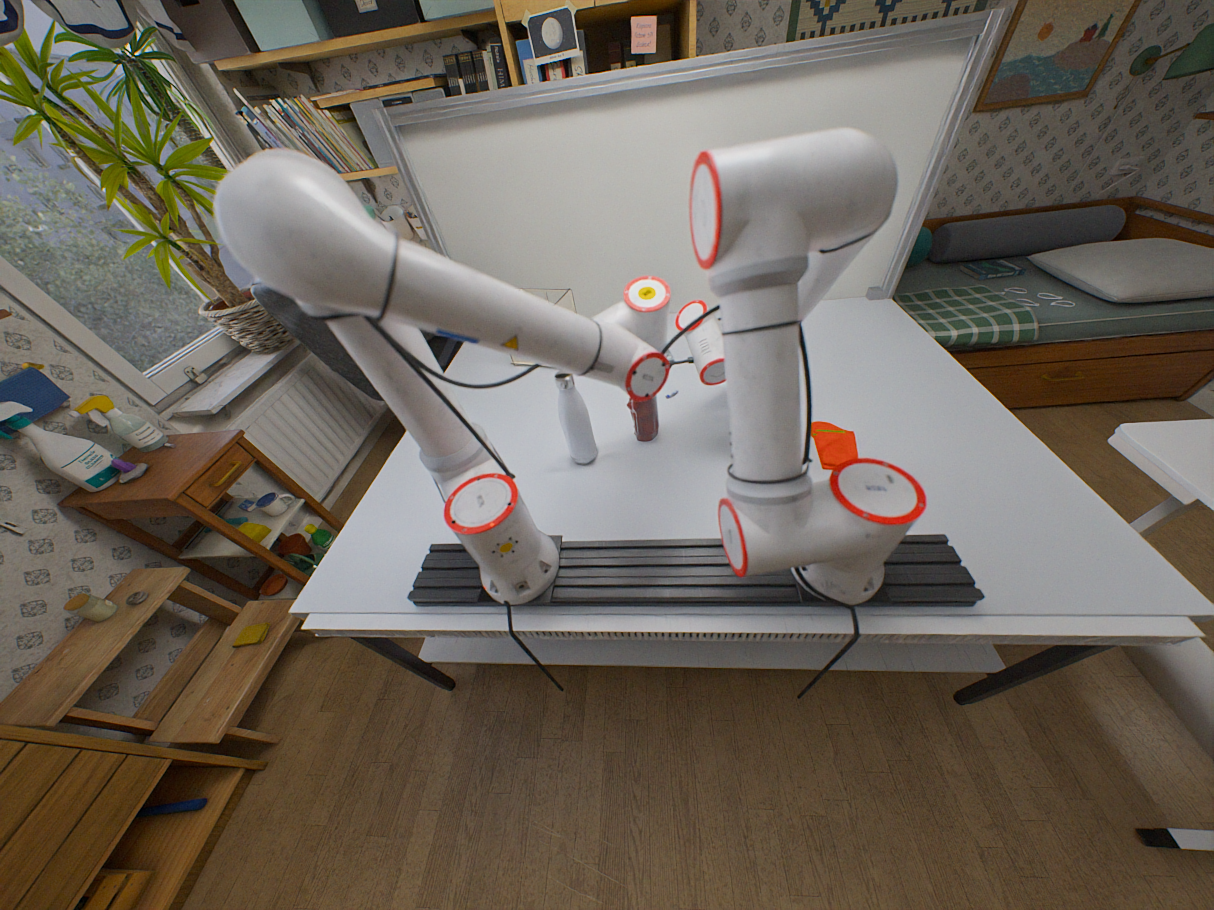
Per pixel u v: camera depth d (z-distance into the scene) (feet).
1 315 2.969
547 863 3.192
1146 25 5.026
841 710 3.690
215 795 3.570
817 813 3.219
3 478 3.215
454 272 1.212
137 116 3.945
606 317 2.045
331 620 2.473
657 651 3.561
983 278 6.097
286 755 3.950
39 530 3.384
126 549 3.926
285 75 5.551
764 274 1.337
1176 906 2.695
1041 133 5.827
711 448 3.155
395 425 7.808
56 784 2.569
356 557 2.789
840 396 3.426
